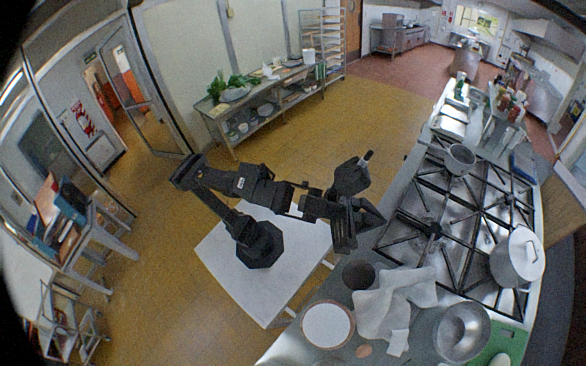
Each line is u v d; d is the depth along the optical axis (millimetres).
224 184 329
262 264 657
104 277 1056
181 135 1983
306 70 2466
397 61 4758
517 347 360
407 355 451
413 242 777
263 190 299
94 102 1534
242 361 945
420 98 3303
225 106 1811
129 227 1574
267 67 2182
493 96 1056
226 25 1736
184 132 2004
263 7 1986
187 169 386
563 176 926
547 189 1084
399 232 810
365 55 4834
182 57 1527
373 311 497
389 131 2618
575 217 819
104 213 1181
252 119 2298
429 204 896
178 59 1498
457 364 396
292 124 2742
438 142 1184
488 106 1353
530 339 820
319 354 467
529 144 1154
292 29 2624
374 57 4916
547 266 1244
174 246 1518
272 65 2538
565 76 2170
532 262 453
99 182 1104
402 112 2950
